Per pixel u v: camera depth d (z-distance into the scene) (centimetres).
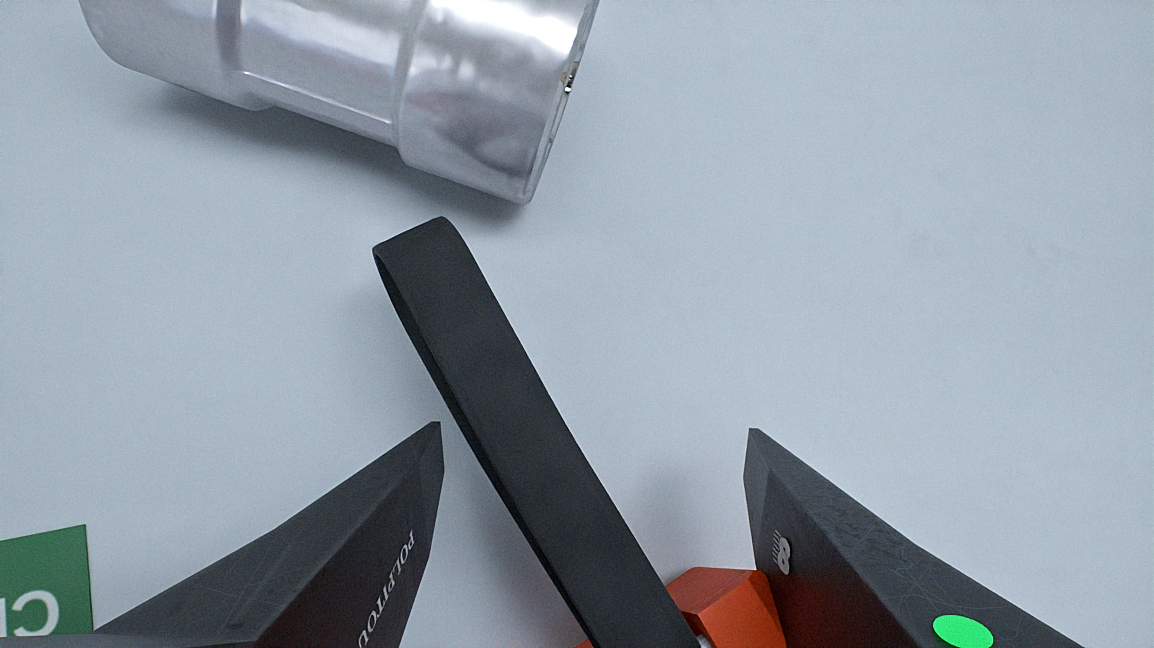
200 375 13.2
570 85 14.7
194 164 14.2
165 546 12.3
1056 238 17.4
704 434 14.5
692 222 15.8
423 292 10.9
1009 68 18.6
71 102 14.1
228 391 13.2
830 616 9.0
